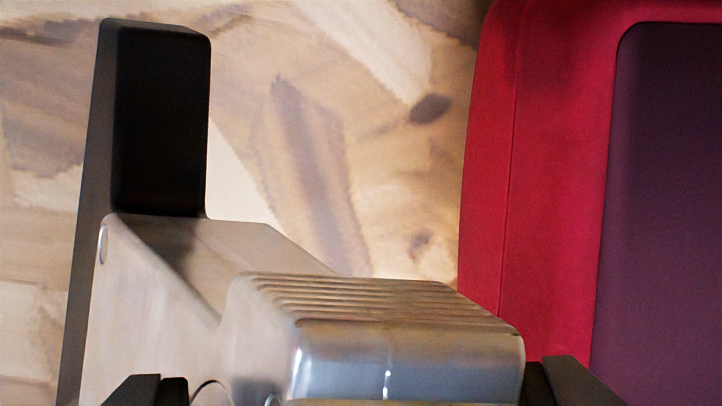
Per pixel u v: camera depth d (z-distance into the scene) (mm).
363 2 211
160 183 180
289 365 115
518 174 192
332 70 211
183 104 182
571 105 184
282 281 126
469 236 202
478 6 216
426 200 219
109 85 183
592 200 185
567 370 126
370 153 215
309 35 209
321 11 209
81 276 188
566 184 185
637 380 192
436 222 220
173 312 141
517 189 192
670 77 187
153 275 148
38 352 204
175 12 203
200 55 184
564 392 121
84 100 201
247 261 153
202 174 182
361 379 116
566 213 186
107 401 123
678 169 190
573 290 186
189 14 204
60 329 205
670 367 194
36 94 199
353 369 116
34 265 202
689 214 192
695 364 196
